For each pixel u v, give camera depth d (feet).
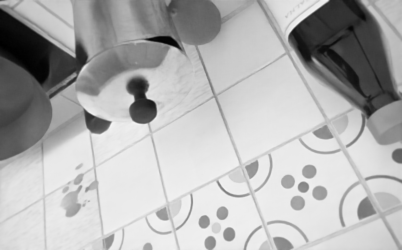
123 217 1.498
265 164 1.274
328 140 1.196
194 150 1.448
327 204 1.122
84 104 0.957
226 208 1.283
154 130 1.599
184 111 1.552
